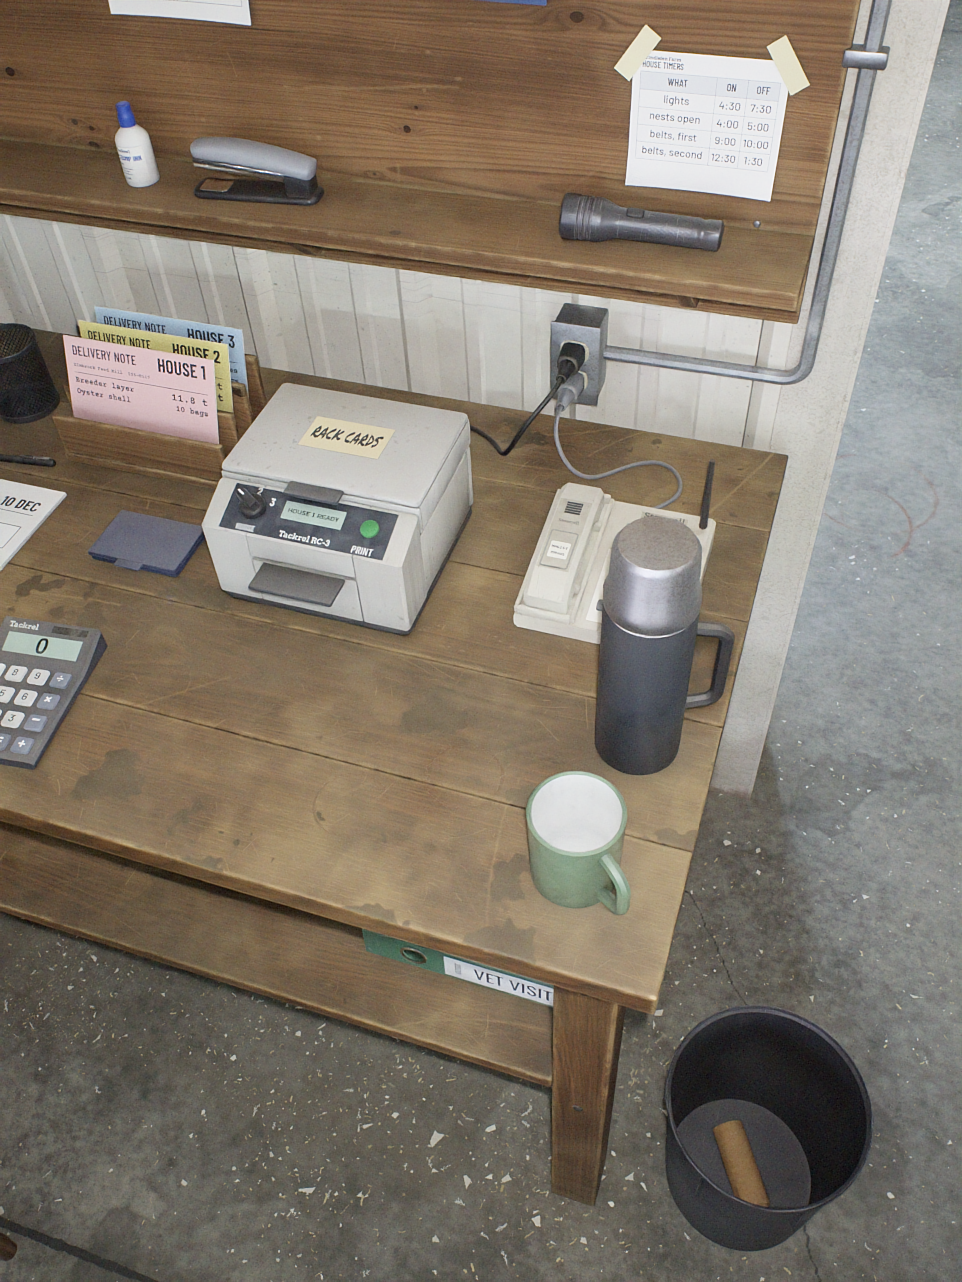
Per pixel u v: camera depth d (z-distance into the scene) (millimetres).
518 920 928
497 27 1083
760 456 1321
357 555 1076
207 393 1271
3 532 1279
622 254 1123
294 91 1201
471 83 1132
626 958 902
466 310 1376
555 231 1160
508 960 911
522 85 1117
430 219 1188
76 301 1578
